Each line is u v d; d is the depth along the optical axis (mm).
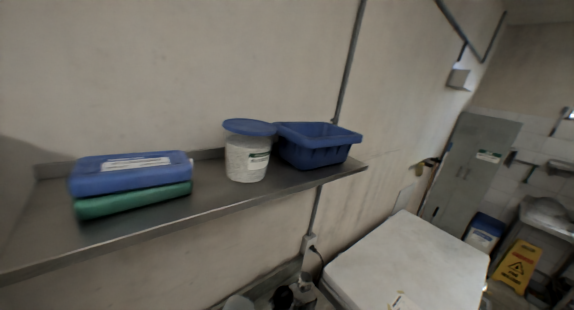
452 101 2103
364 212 1567
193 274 688
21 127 339
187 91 480
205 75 493
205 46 471
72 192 284
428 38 1215
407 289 1112
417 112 1544
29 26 309
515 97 2483
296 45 631
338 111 858
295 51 637
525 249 2276
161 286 623
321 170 619
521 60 2418
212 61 492
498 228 2430
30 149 354
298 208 959
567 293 1965
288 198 881
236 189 443
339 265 1187
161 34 413
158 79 436
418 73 1301
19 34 306
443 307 1048
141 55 404
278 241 948
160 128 471
